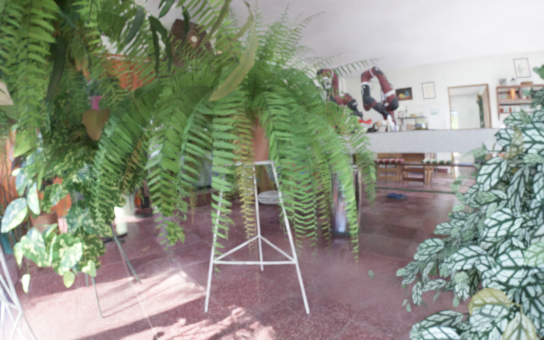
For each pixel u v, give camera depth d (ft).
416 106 15.760
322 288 3.165
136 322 2.313
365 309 2.525
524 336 0.335
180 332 2.249
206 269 3.908
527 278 0.462
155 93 1.986
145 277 3.479
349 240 4.896
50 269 3.158
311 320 2.467
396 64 15.538
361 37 11.677
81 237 1.641
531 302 0.397
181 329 2.305
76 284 2.893
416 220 5.602
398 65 15.706
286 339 2.170
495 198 0.684
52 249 1.391
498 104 10.492
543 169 0.563
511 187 0.650
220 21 1.142
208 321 2.497
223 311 2.718
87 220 1.653
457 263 0.762
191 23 9.596
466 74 12.318
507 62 9.748
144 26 1.731
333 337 2.121
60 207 6.932
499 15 6.316
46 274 2.954
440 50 11.807
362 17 9.466
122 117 1.736
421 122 5.139
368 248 4.364
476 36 8.885
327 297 2.921
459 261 0.760
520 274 0.481
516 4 5.062
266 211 7.865
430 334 0.583
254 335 2.264
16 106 1.334
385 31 10.606
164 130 1.389
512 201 0.626
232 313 2.679
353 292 2.953
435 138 4.089
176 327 2.331
